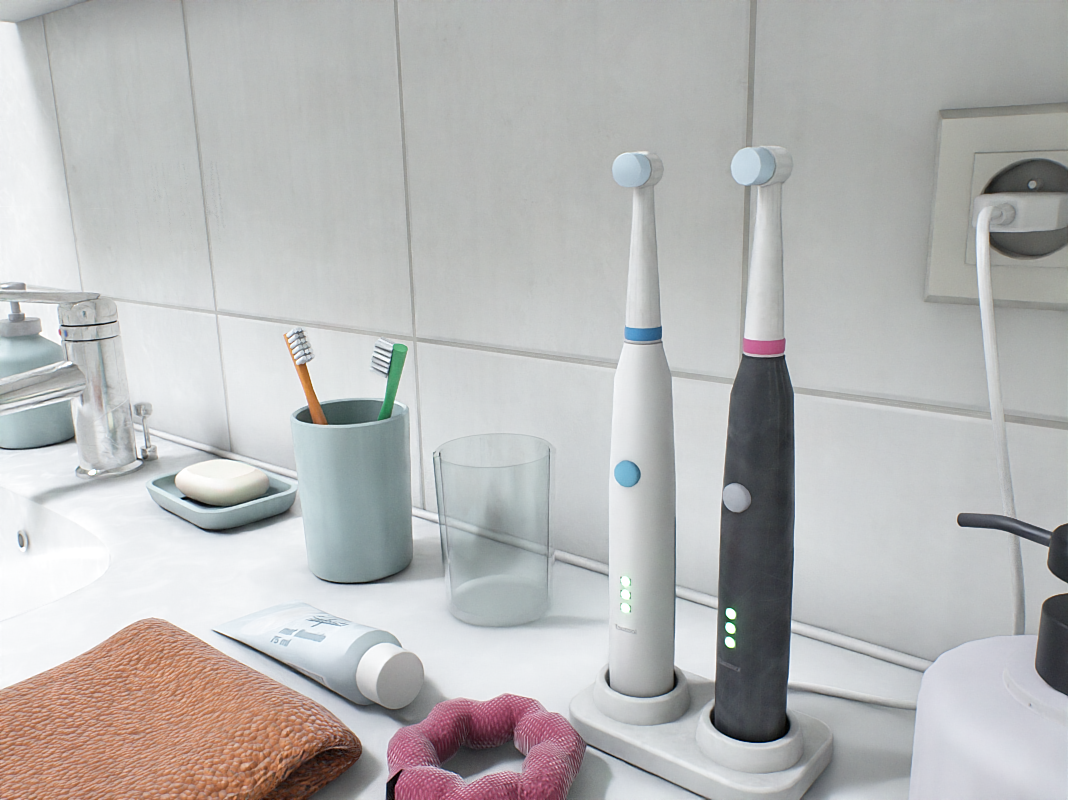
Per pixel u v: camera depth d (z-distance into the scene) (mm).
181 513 660
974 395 408
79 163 894
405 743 359
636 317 357
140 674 413
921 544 437
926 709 293
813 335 451
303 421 571
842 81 417
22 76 934
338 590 548
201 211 774
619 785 367
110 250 890
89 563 668
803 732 376
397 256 631
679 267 491
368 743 398
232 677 402
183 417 865
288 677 453
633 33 480
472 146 567
